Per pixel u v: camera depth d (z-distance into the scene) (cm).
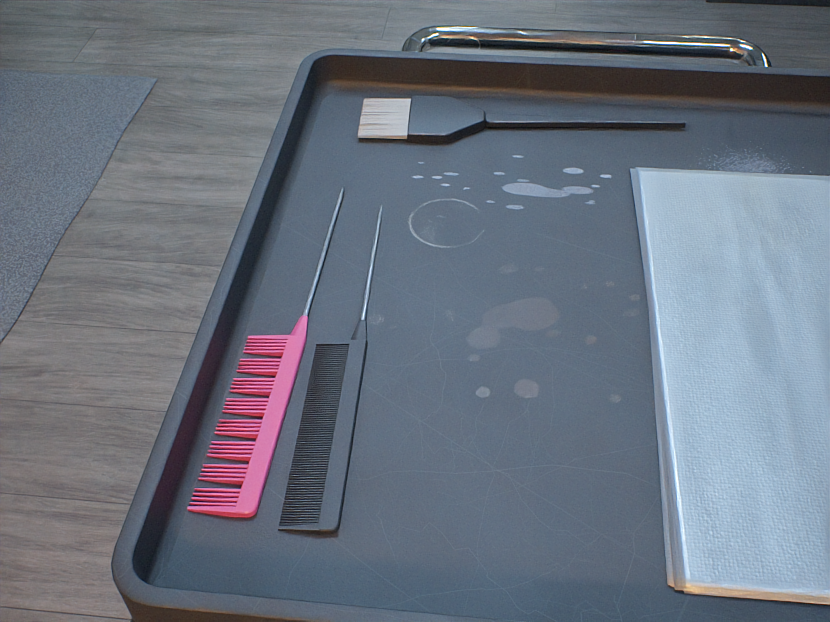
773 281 48.2
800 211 52.2
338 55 61.4
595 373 44.3
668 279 48.4
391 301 48.0
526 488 39.7
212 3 251.5
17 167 197.8
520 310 47.4
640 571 36.8
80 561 130.8
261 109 213.6
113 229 183.3
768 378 43.4
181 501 39.3
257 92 218.9
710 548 37.1
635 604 35.8
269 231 51.8
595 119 58.8
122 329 163.4
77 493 139.0
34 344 161.1
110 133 206.5
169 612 33.6
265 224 51.4
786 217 51.9
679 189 53.8
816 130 58.6
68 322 164.9
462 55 60.9
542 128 59.1
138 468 142.1
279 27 241.4
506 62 60.4
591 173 55.7
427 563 37.2
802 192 53.5
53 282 172.4
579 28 239.0
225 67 227.3
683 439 41.0
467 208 53.4
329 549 37.7
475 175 55.7
